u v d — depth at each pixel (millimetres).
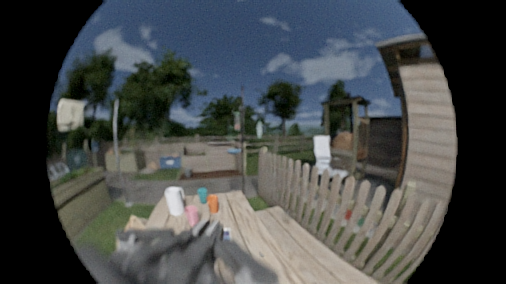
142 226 528
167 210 594
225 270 273
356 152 1857
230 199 849
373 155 3266
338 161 2343
